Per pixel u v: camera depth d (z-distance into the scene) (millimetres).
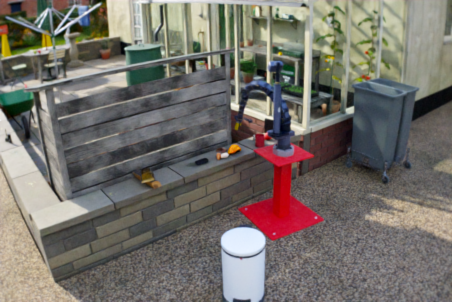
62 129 2528
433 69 5339
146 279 2603
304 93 3628
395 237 2892
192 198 3119
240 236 2308
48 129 2686
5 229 3127
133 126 2868
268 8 3673
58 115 2481
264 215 3268
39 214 2513
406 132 3745
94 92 7569
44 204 2633
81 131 2621
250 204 3460
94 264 2721
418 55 4877
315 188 3669
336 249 2821
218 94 3272
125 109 2784
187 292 2484
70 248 2562
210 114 3284
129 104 2792
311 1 3269
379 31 4162
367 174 3877
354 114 3790
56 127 2496
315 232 3035
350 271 2585
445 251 2663
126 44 11117
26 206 2606
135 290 2501
